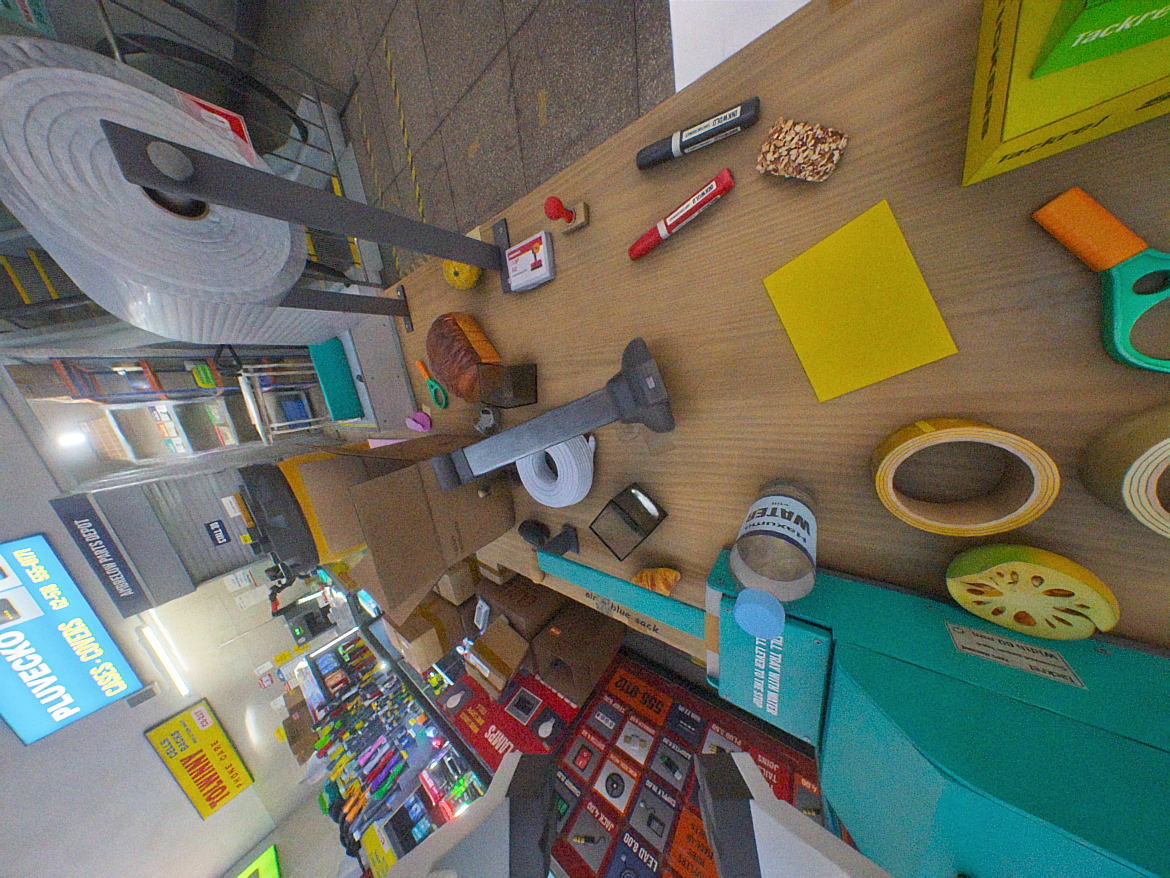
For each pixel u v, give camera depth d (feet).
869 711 0.755
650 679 5.553
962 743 0.646
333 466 2.333
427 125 5.639
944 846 0.642
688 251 1.205
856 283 0.950
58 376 9.305
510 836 0.230
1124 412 0.747
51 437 11.656
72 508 10.959
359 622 9.016
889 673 0.795
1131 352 0.703
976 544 0.954
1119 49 0.531
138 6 7.920
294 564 7.294
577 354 1.663
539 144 4.404
